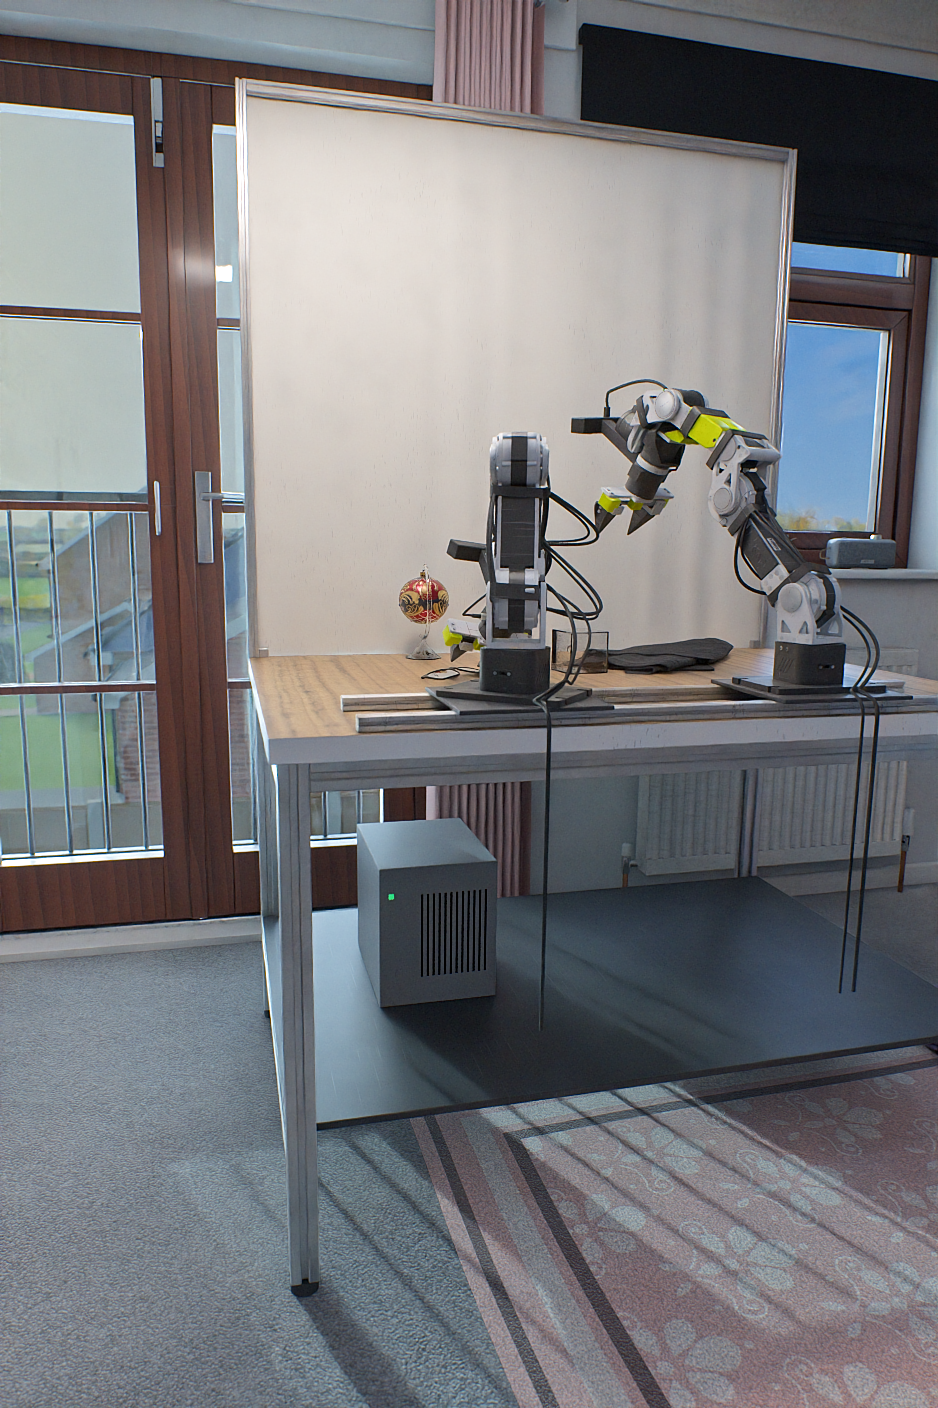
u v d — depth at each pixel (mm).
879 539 2693
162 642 2330
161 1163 1537
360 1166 1537
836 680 1365
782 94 2349
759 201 2039
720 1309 1242
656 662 1738
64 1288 1271
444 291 1908
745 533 1428
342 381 1889
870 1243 1363
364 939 1749
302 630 1949
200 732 2377
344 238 1845
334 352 1875
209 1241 1364
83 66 2084
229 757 2417
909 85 2424
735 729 1270
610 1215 1420
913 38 2425
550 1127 1638
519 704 1217
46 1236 1368
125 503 2261
